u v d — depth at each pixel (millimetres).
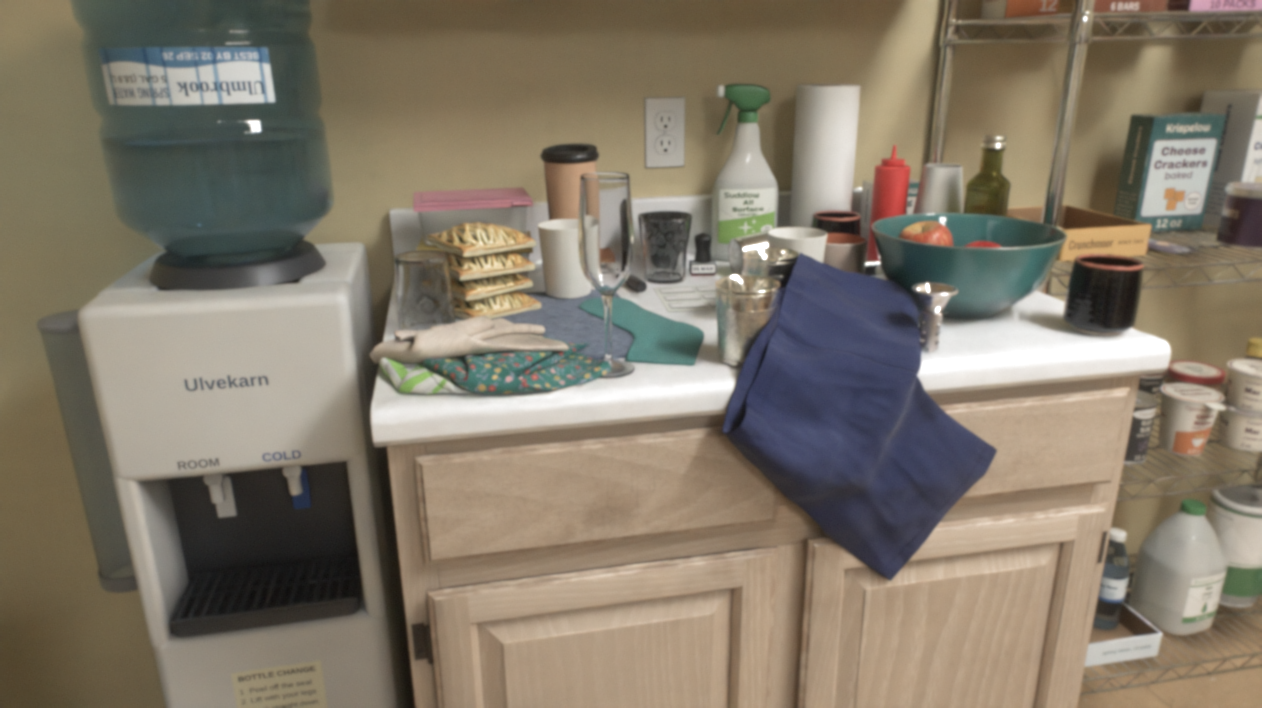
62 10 1245
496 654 997
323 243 1419
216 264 1131
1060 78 1591
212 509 1263
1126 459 1526
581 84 1421
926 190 1355
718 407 944
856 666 1116
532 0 1366
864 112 1535
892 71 1522
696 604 1034
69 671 1567
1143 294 1781
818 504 1003
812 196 1430
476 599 961
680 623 1030
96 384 1068
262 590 1287
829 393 961
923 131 1569
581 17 1388
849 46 1492
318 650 1246
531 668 1008
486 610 969
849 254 1214
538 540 958
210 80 1018
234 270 1118
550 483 939
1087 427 1064
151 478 1120
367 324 1315
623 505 966
